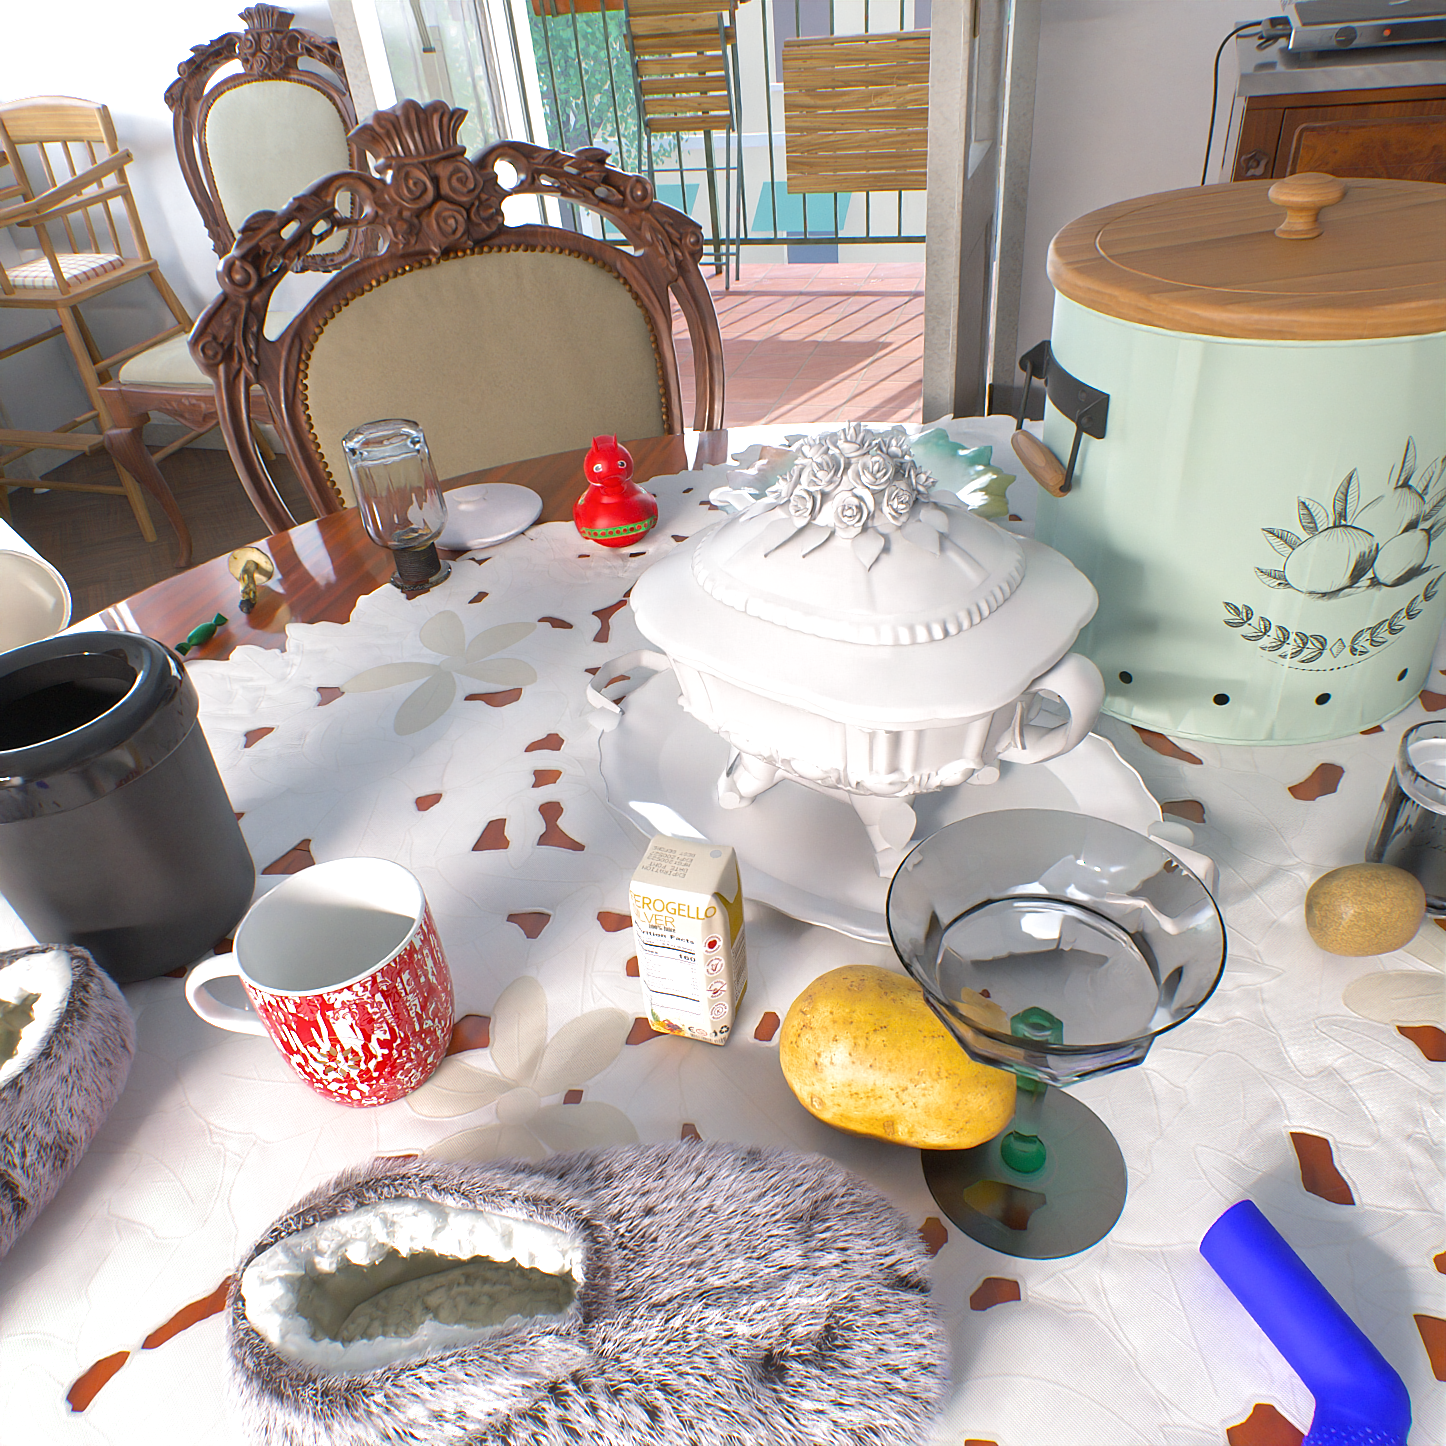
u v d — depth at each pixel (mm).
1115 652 705
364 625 912
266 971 537
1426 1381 412
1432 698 718
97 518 3076
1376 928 535
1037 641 543
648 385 1284
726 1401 381
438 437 1193
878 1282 422
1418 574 637
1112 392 630
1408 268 575
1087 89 2194
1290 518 608
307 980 567
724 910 502
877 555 538
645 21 3901
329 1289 453
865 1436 385
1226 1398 413
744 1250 423
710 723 623
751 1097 528
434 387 1179
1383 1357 399
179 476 3263
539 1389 391
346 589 965
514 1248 431
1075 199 2308
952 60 1750
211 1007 542
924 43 3705
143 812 561
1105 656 713
